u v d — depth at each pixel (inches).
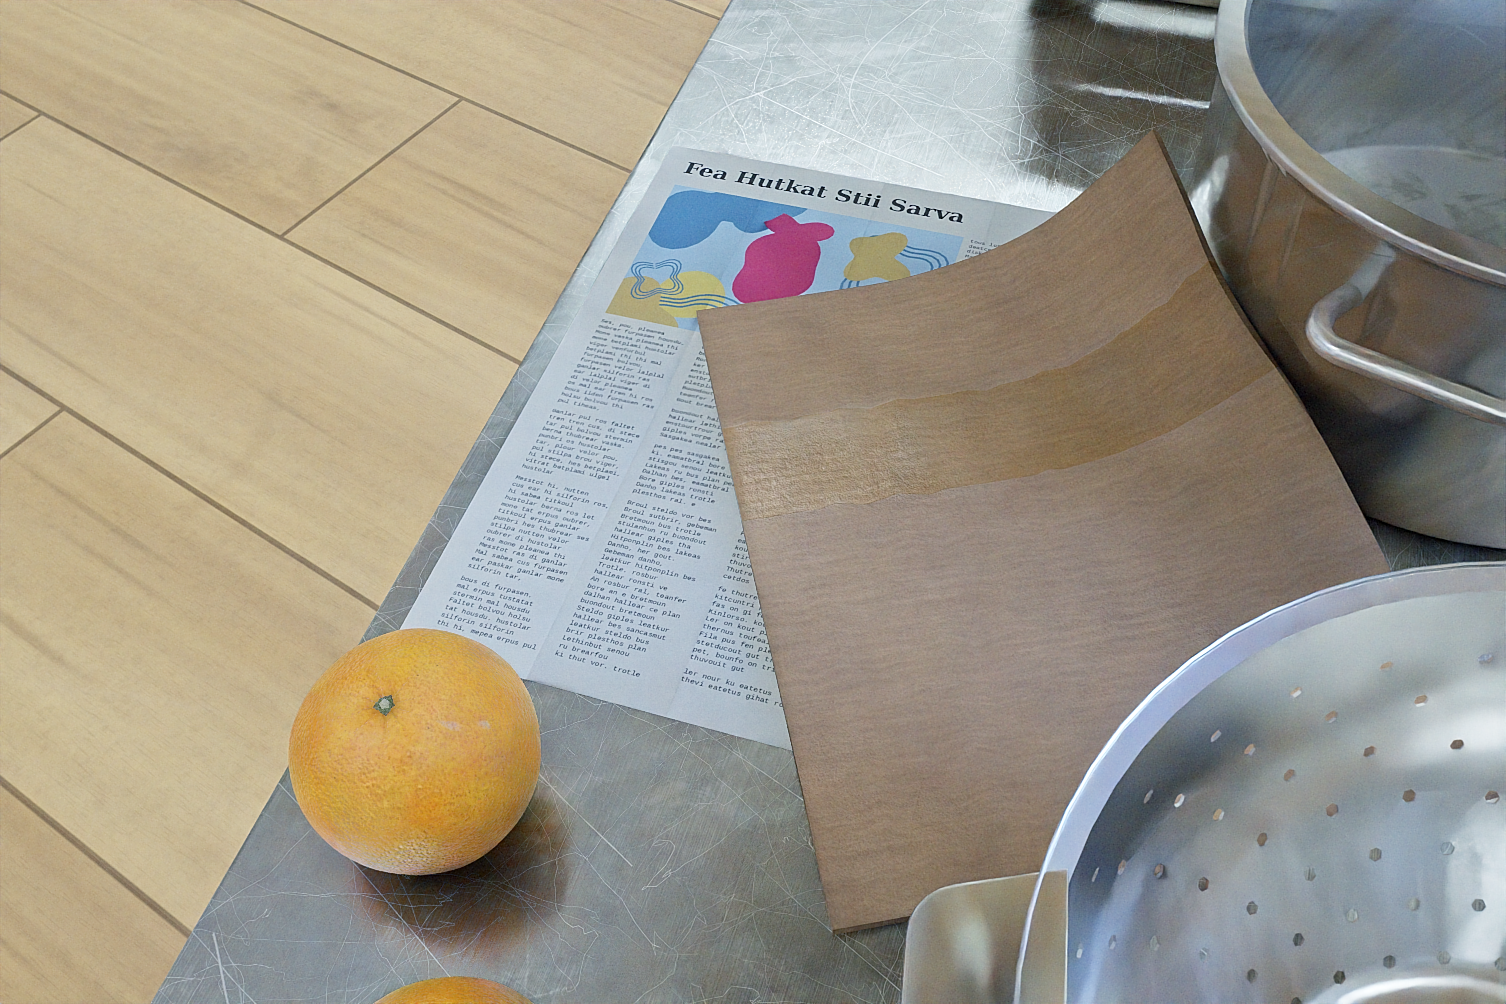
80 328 37.95
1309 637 15.03
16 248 40.03
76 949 27.40
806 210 26.57
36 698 30.91
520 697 17.99
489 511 22.45
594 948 18.07
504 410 23.77
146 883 28.18
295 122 43.12
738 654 20.66
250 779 29.51
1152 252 22.61
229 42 45.83
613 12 46.07
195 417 35.82
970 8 30.38
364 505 33.88
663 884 18.56
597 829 19.07
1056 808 18.83
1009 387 23.36
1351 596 15.05
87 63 45.40
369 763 16.75
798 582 21.20
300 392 36.22
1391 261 18.56
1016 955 12.78
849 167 27.30
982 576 21.14
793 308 24.75
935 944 12.87
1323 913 16.66
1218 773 15.82
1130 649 20.28
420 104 43.44
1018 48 29.45
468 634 21.04
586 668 20.61
